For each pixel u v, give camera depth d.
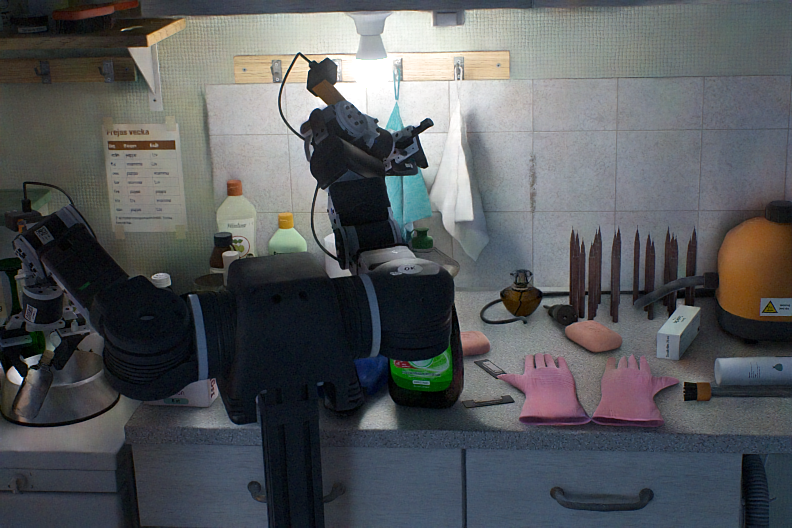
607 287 2.341
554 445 1.783
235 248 2.300
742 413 1.814
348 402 1.434
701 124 2.230
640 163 2.263
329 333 1.403
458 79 2.241
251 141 2.325
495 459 1.821
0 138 2.383
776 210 2.047
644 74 2.222
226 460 1.867
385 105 2.278
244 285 1.379
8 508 1.920
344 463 1.848
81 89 2.336
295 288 1.378
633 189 2.279
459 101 2.261
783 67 2.193
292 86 2.284
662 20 2.190
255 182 2.349
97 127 2.356
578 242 2.206
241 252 2.303
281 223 2.289
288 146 2.322
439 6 1.874
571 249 2.239
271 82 2.280
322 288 1.385
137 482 1.894
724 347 2.056
